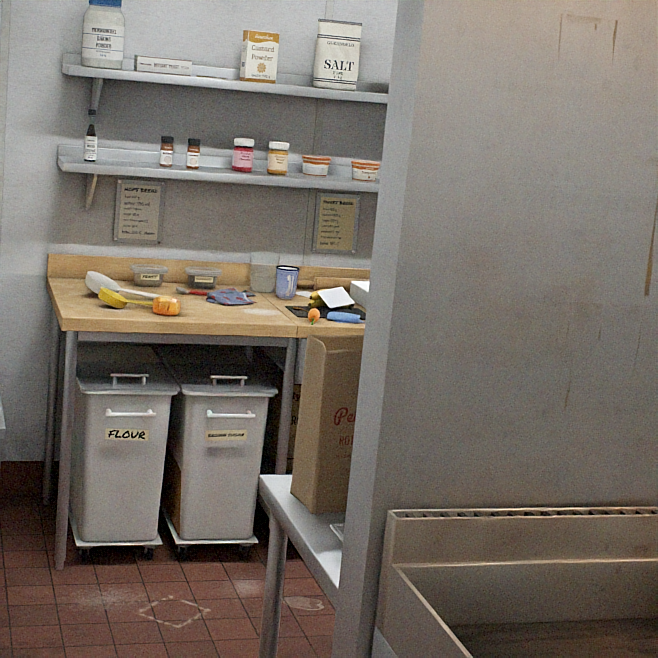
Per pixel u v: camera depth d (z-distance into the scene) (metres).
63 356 4.958
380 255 2.041
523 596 2.083
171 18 4.795
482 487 2.095
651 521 2.136
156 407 4.365
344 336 2.687
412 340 1.999
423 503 2.070
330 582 2.298
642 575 2.141
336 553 2.419
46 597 4.152
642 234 2.078
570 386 2.101
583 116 2.002
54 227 4.840
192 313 4.418
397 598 1.977
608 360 2.111
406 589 1.941
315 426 2.645
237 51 4.893
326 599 4.350
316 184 4.816
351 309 4.738
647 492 2.190
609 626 2.111
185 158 4.910
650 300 2.109
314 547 2.438
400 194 1.960
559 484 2.136
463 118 1.945
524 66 1.955
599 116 2.010
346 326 4.454
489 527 2.049
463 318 2.018
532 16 1.941
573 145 2.008
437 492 2.073
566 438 2.121
